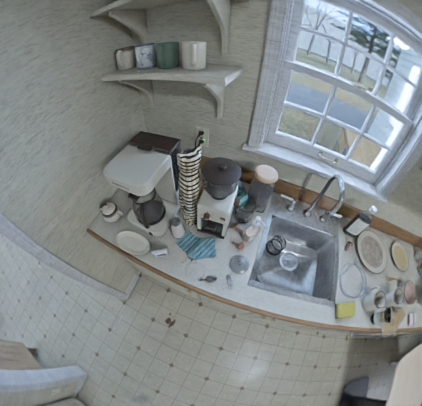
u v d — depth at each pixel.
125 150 0.617
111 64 0.564
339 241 0.767
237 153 0.894
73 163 0.600
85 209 0.737
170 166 0.631
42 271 1.334
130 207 0.864
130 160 0.581
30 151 0.392
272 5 0.333
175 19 0.474
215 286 0.649
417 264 0.610
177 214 0.851
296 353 1.044
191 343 1.140
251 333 1.198
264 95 0.611
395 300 0.448
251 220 0.843
